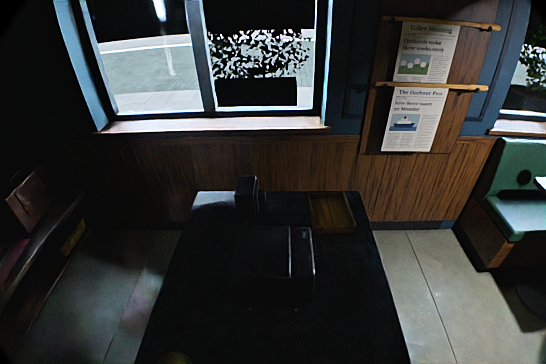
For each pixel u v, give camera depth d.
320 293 0.690
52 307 1.642
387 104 1.492
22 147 1.699
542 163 1.565
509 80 1.375
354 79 1.430
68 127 1.627
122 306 1.669
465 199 1.915
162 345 0.593
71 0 1.300
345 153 1.710
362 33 1.287
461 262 1.857
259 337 0.608
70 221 1.998
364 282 0.711
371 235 0.837
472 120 1.534
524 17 1.155
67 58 1.367
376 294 0.682
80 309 1.642
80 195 1.869
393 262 1.890
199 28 1.420
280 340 0.602
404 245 2.003
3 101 1.507
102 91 1.640
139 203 2.021
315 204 0.946
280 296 0.641
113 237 2.137
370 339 0.595
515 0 1.106
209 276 0.738
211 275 0.741
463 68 1.344
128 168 1.823
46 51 1.335
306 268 0.599
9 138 1.591
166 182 1.890
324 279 0.722
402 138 1.534
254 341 0.601
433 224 2.075
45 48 1.324
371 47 1.325
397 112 1.439
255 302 0.661
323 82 1.479
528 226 1.479
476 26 1.177
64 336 1.494
